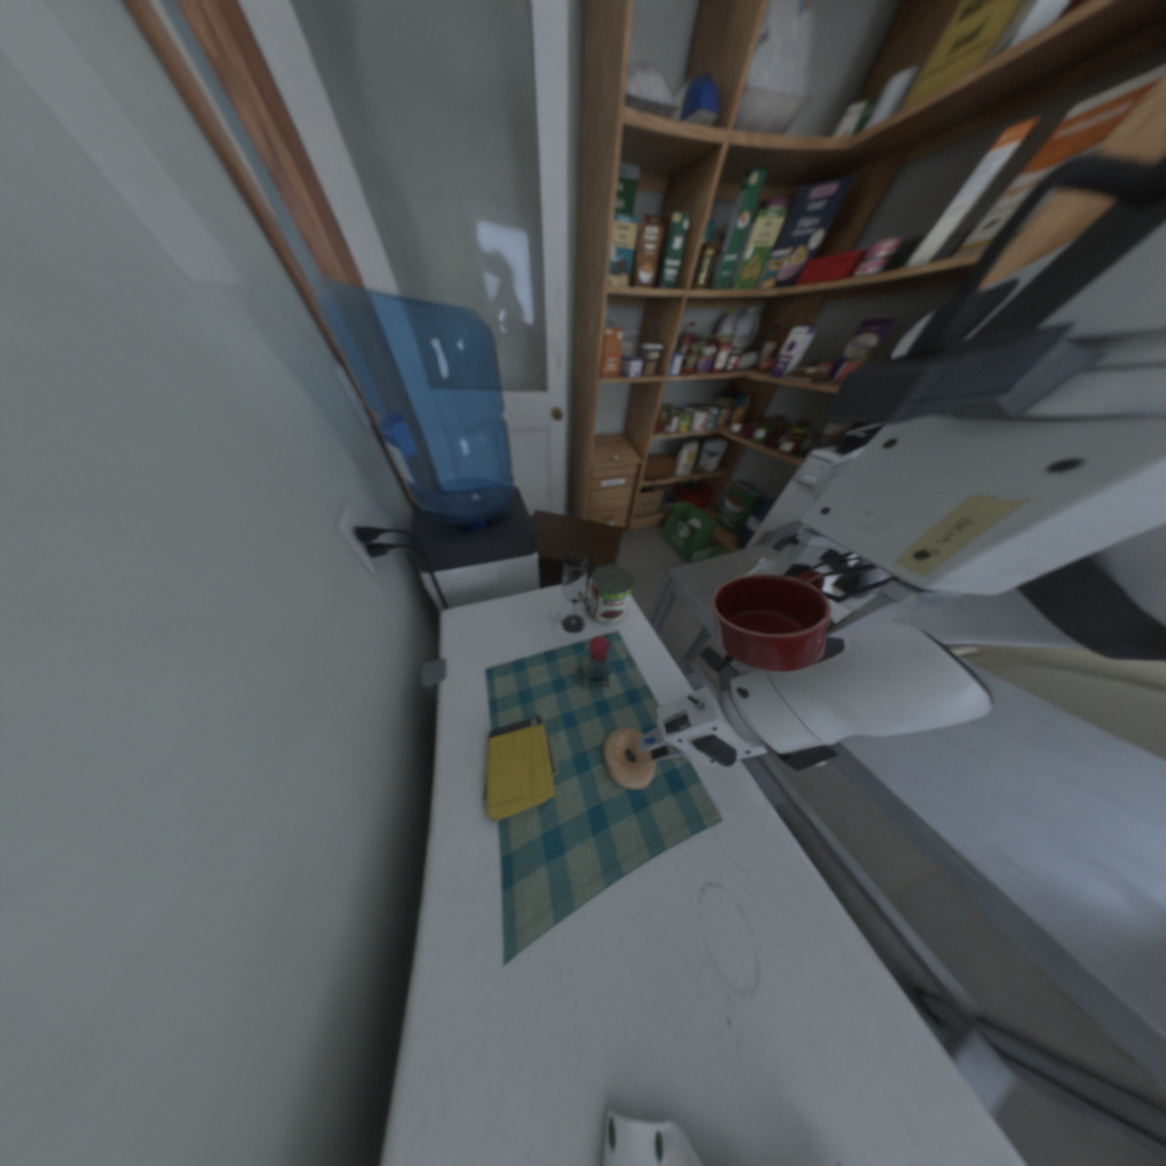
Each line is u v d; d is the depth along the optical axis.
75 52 0.397
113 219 0.343
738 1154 0.310
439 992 0.338
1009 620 0.309
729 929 0.373
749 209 1.428
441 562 0.697
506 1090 0.314
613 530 1.526
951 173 1.443
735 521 2.261
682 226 1.382
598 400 2.012
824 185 1.546
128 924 0.228
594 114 1.253
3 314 0.246
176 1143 0.261
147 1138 0.247
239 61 1.020
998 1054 0.823
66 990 0.211
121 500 0.252
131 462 0.265
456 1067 0.319
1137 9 1.105
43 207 0.297
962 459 0.196
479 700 0.533
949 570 0.192
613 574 0.649
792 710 0.315
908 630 0.287
